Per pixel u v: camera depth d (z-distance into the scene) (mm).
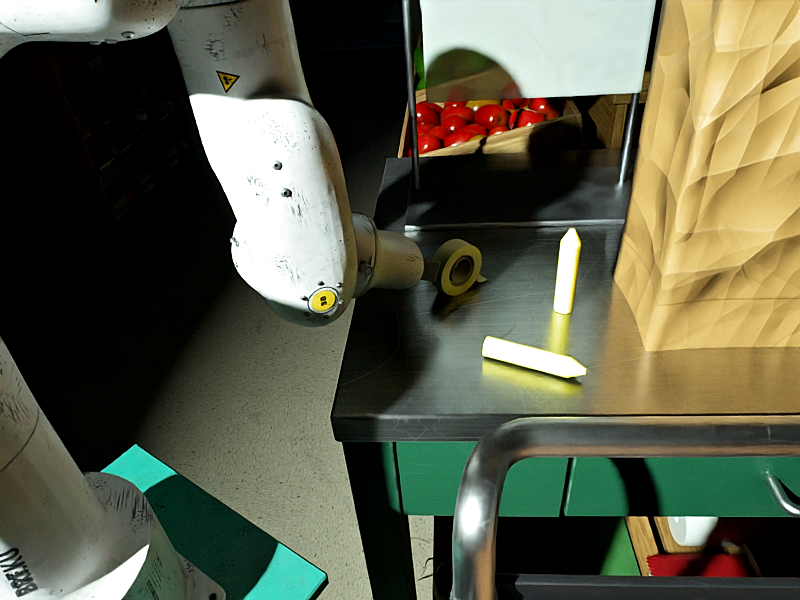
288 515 1345
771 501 500
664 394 450
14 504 253
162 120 2501
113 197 2201
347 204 390
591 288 574
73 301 2182
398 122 3639
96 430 1615
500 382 475
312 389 1691
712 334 484
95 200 2064
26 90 1838
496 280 598
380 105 3968
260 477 1442
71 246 2191
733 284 457
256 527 409
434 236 685
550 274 600
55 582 282
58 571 281
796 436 291
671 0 424
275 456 1494
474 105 1132
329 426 1566
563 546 1055
